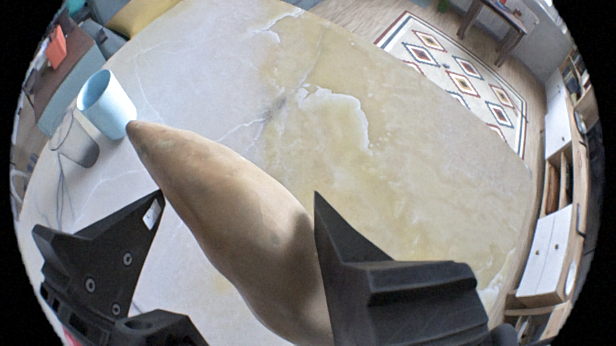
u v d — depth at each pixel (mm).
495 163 360
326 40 420
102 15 866
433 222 318
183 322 53
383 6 1768
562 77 1267
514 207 334
